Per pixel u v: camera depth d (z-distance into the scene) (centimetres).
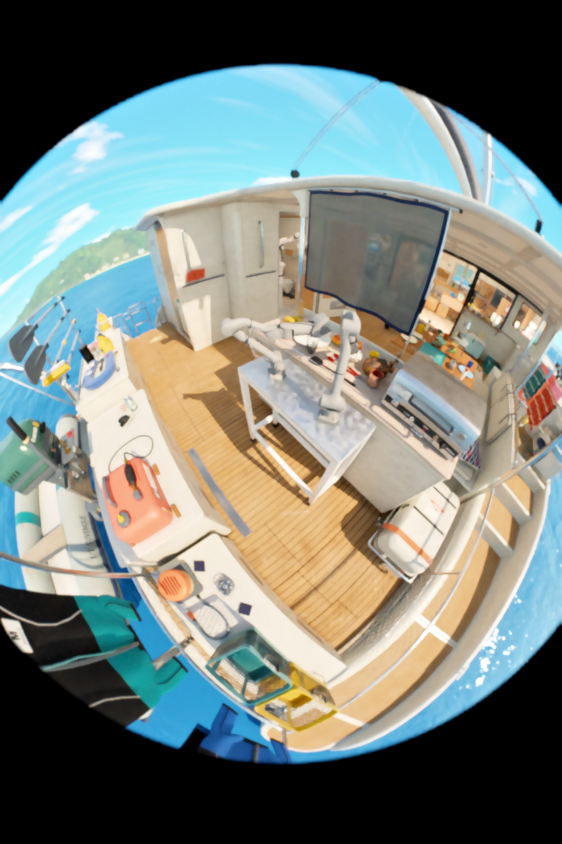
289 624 68.8
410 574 97.8
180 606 70.4
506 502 167.8
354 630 88.6
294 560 128.4
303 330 96.1
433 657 73.5
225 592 79.2
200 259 197.9
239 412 215.6
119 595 86.6
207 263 207.6
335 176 66.3
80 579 70.9
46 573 68.6
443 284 469.2
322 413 98.9
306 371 131.6
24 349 44.1
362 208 76.3
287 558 129.4
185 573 80.1
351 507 153.9
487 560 143.1
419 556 95.7
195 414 213.1
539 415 69.5
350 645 80.1
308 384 114.8
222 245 201.0
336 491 163.3
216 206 153.5
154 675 14.9
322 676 44.7
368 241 90.7
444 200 38.8
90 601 22.1
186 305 230.1
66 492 114.8
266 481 169.1
